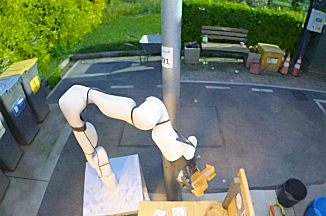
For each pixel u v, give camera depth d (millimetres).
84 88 616
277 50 3966
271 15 4321
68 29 4413
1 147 1732
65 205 1800
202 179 730
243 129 2807
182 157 631
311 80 4244
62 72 3860
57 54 4240
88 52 4407
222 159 2402
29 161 2131
